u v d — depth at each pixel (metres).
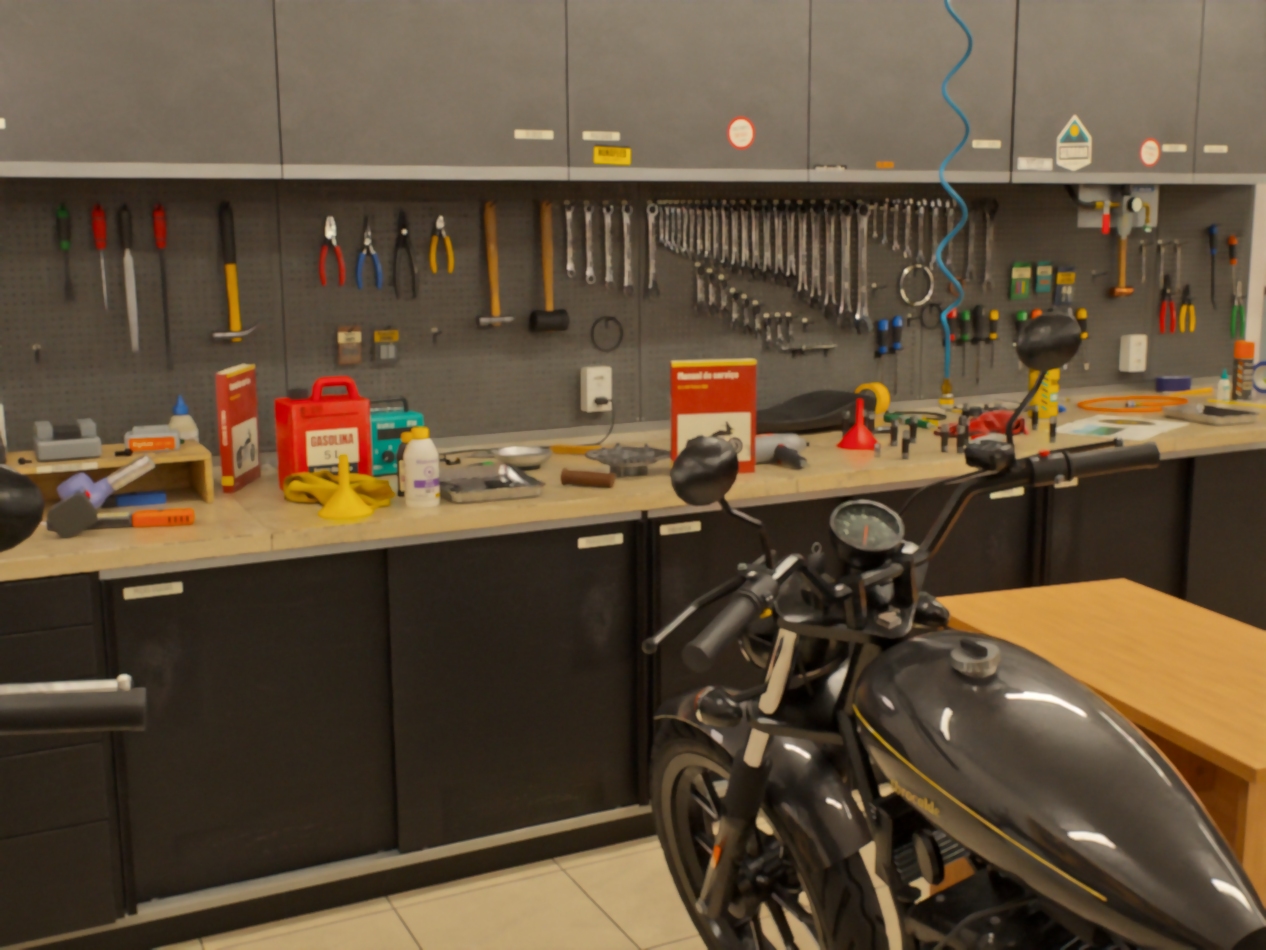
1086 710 1.677
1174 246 4.943
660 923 2.993
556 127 3.439
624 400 4.061
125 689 1.260
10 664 2.625
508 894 3.127
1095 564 3.924
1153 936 1.475
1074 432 4.004
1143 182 4.329
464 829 3.134
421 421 3.442
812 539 3.475
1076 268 4.755
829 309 4.331
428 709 3.049
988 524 3.685
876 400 4.130
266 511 3.015
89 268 3.360
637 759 3.310
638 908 3.059
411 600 2.992
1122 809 1.549
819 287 4.302
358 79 3.206
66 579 2.646
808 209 4.239
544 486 3.272
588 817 3.267
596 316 3.979
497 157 3.384
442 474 3.350
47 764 2.683
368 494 3.092
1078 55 4.137
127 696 1.187
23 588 2.615
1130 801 1.558
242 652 2.875
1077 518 3.866
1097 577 3.935
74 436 3.022
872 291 4.393
